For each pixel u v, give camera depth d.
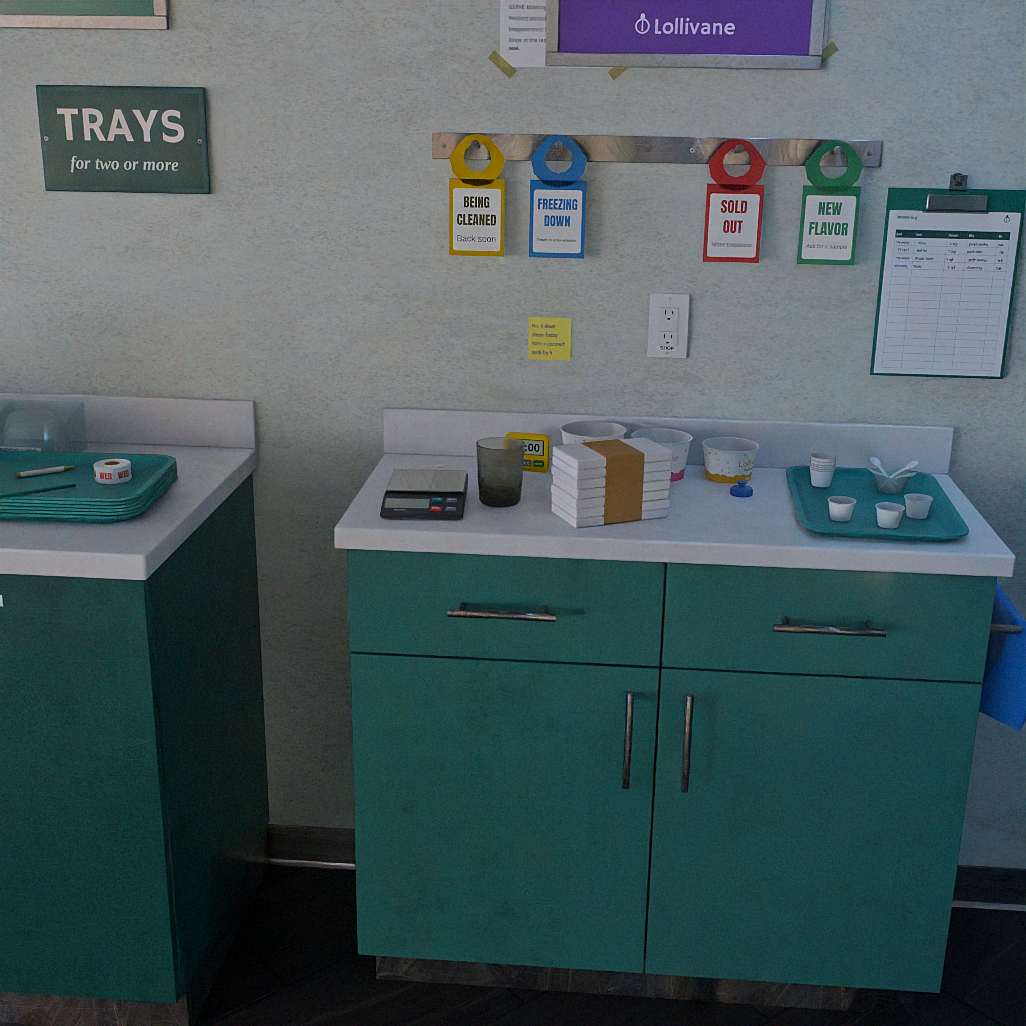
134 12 2.215
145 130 2.270
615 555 1.975
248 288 2.355
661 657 2.075
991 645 2.161
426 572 2.043
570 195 2.226
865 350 2.295
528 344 2.339
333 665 2.573
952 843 2.110
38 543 1.914
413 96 2.228
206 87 2.252
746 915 2.184
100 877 2.079
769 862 2.149
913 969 2.189
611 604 2.033
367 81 2.226
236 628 2.393
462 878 2.209
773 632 2.024
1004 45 2.124
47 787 2.036
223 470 2.288
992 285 2.226
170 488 2.182
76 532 1.963
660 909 2.195
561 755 2.121
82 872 2.079
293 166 2.281
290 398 2.412
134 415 2.426
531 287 2.311
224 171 2.294
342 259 2.324
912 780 2.082
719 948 2.208
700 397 2.346
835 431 2.325
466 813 2.169
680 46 2.158
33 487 2.073
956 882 2.597
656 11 2.145
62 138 2.287
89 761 2.015
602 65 2.172
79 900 2.096
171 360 2.409
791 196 2.225
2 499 1.981
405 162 2.263
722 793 2.118
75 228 2.348
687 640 2.040
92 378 2.432
